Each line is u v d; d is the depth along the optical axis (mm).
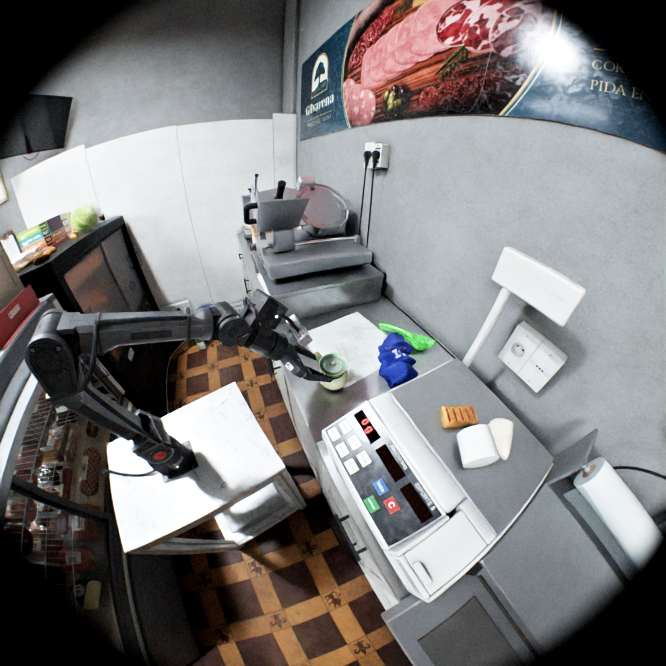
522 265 335
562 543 198
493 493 285
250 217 1547
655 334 187
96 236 833
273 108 1444
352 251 877
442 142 517
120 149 904
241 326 364
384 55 502
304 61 966
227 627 466
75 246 651
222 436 494
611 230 233
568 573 149
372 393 609
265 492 873
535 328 453
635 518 126
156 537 279
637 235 187
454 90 392
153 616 302
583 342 341
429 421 406
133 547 245
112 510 505
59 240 710
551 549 198
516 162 363
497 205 455
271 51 1070
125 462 385
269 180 1598
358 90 704
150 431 336
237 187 1520
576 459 269
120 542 443
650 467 169
